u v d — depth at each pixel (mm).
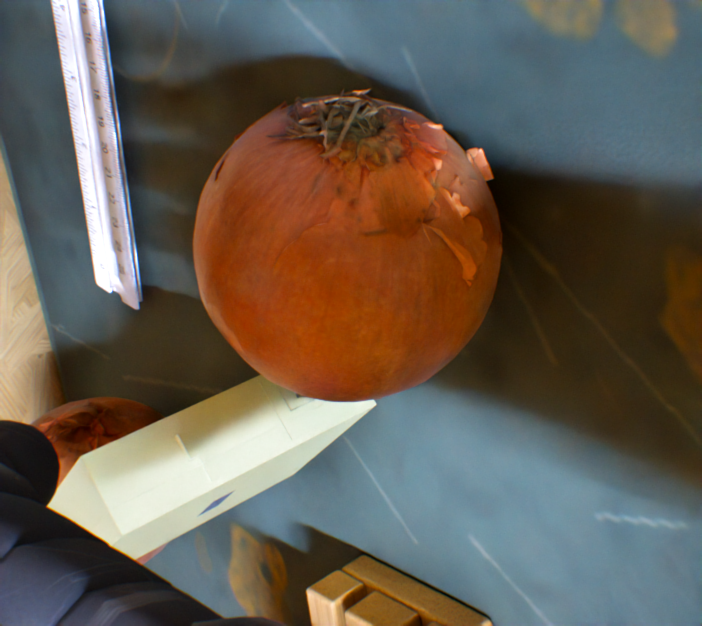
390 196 239
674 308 251
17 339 529
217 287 251
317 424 336
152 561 529
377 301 237
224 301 250
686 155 236
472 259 244
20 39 454
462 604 349
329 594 363
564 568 308
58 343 530
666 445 266
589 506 293
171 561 512
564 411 288
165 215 413
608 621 302
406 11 284
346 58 308
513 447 308
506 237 283
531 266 280
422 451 340
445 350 254
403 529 362
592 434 283
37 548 80
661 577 282
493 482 319
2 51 470
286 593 437
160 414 451
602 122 250
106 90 401
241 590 467
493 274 258
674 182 241
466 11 269
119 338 478
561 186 264
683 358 254
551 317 281
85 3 391
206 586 492
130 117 408
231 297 248
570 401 285
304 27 317
